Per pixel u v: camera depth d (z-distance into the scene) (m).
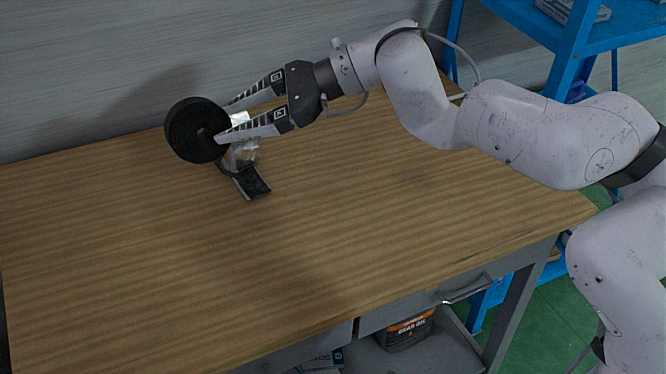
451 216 1.193
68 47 1.179
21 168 1.245
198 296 1.021
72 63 1.204
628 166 0.605
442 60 1.678
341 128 1.396
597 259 0.527
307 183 1.248
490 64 1.822
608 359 0.594
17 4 1.085
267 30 1.370
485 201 1.230
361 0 1.440
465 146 0.708
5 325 1.573
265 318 0.994
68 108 1.262
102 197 1.191
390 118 1.435
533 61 1.913
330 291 1.041
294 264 1.083
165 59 1.295
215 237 1.124
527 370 1.913
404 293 1.069
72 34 1.166
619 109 0.584
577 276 0.551
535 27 1.318
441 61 1.711
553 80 1.310
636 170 0.602
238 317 0.993
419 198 1.228
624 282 0.514
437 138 0.778
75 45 1.183
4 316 1.551
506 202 1.230
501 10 1.403
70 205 1.171
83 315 0.983
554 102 0.599
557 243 2.120
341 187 1.243
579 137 0.556
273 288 1.041
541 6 1.372
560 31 1.300
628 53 2.145
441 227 1.169
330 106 1.461
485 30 1.714
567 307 2.106
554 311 2.091
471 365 1.708
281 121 0.825
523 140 0.589
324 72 0.833
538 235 1.178
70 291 1.018
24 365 0.912
